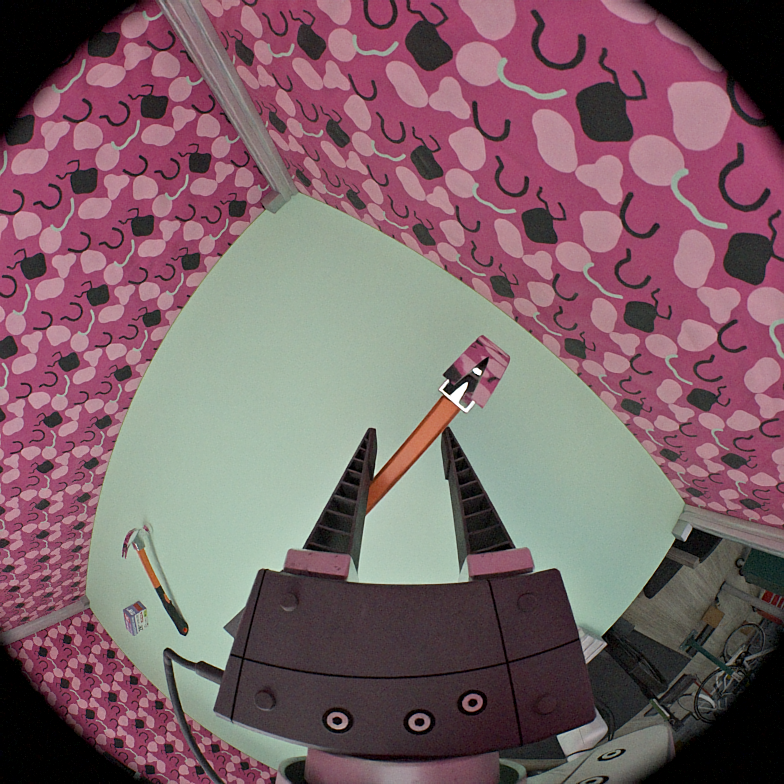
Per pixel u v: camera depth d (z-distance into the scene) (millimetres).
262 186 456
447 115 171
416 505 424
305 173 419
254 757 322
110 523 471
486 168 209
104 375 383
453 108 159
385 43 109
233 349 480
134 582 446
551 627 53
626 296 212
